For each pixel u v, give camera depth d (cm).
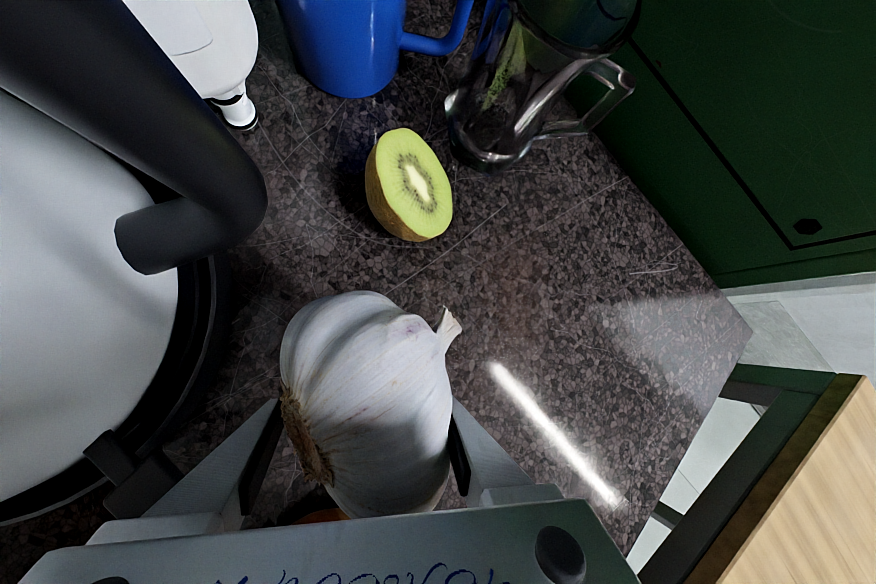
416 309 20.1
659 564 22.7
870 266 19.1
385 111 21.0
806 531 21.6
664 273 24.4
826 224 19.0
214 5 11.1
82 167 11.4
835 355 94.2
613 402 22.3
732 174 20.9
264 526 17.1
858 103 15.1
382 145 16.0
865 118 15.2
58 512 15.4
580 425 21.6
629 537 21.5
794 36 15.2
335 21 15.1
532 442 20.8
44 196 9.5
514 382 20.9
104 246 11.1
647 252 24.2
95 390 11.3
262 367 17.9
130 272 12.0
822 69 15.2
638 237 24.2
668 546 23.3
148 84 5.6
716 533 22.2
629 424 22.4
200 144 7.2
